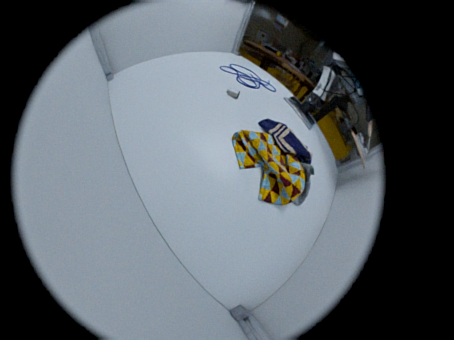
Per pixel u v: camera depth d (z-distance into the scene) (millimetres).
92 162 100
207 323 71
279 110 354
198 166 254
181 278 145
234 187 250
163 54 396
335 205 253
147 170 240
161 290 81
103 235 68
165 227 216
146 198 226
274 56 670
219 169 257
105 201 98
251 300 177
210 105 305
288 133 263
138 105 284
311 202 267
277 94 398
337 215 209
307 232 240
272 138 284
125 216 126
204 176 250
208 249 213
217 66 399
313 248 219
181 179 243
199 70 367
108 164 146
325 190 292
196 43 389
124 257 75
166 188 235
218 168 257
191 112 291
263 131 304
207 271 199
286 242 228
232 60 460
